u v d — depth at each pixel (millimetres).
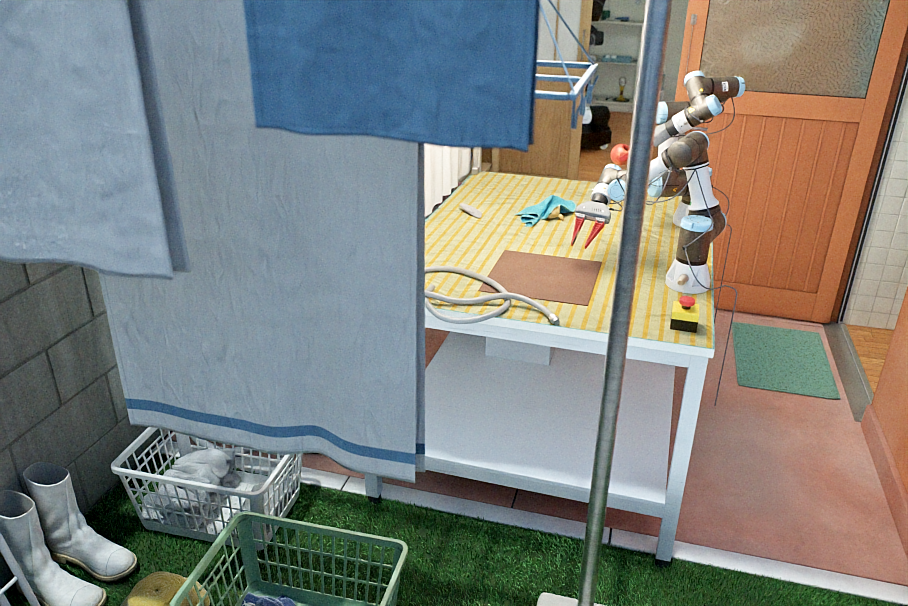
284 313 1584
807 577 2212
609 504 2207
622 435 2438
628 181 1267
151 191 1233
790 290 3629
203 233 1544
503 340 2837
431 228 2648
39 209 1318
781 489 2563
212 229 1533
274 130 1405
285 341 1615
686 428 2025
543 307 2052
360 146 1359
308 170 1421
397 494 2518
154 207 1245
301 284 1552
